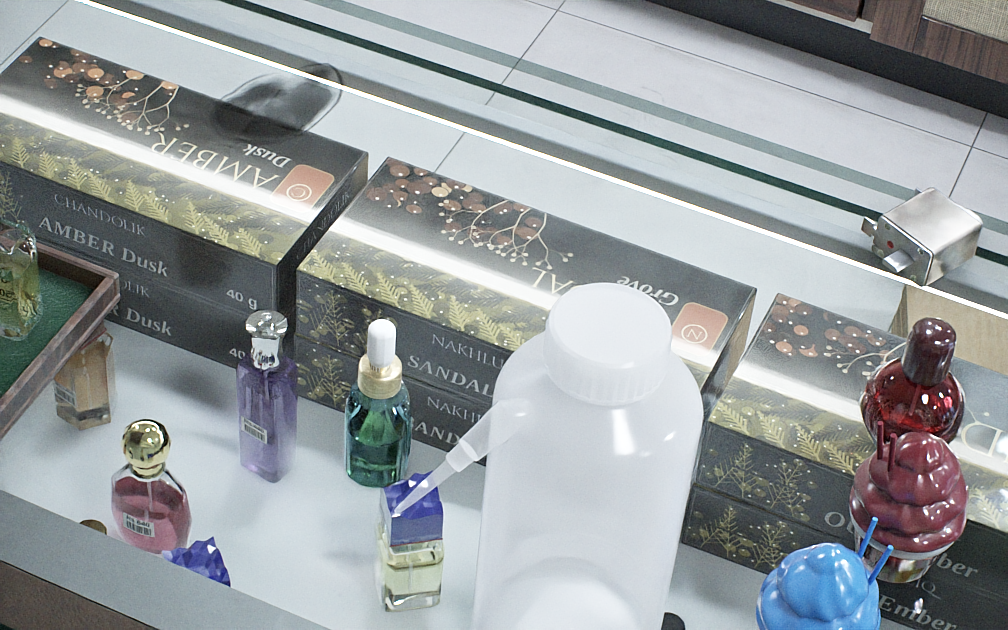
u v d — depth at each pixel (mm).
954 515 1109
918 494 1098
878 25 2780
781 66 2917
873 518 1045
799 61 2928
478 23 2938
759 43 2951
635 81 2869
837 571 1040
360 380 1130
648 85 2865
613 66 2890
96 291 1237
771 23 2936
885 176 2764
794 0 2812
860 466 1139
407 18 2936
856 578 1043
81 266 1253
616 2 2996
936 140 2826
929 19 2742
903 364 1184
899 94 2892
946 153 2808
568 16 2964
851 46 2904
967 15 2720
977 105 2876
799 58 2933
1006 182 2774
